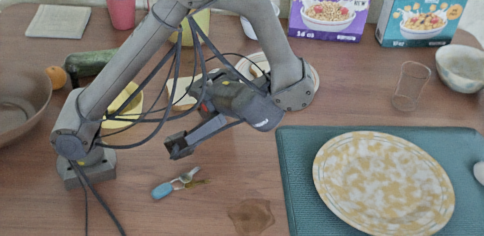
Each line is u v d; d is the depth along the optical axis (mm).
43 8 1286
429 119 1073
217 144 968
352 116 1062
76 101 799
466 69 1206
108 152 907
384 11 1250
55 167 894
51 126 974
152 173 900
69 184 850
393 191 898
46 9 1285
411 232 818
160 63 745
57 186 862
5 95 1015
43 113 919
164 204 848
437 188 899
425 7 1214
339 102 1096
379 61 1232
